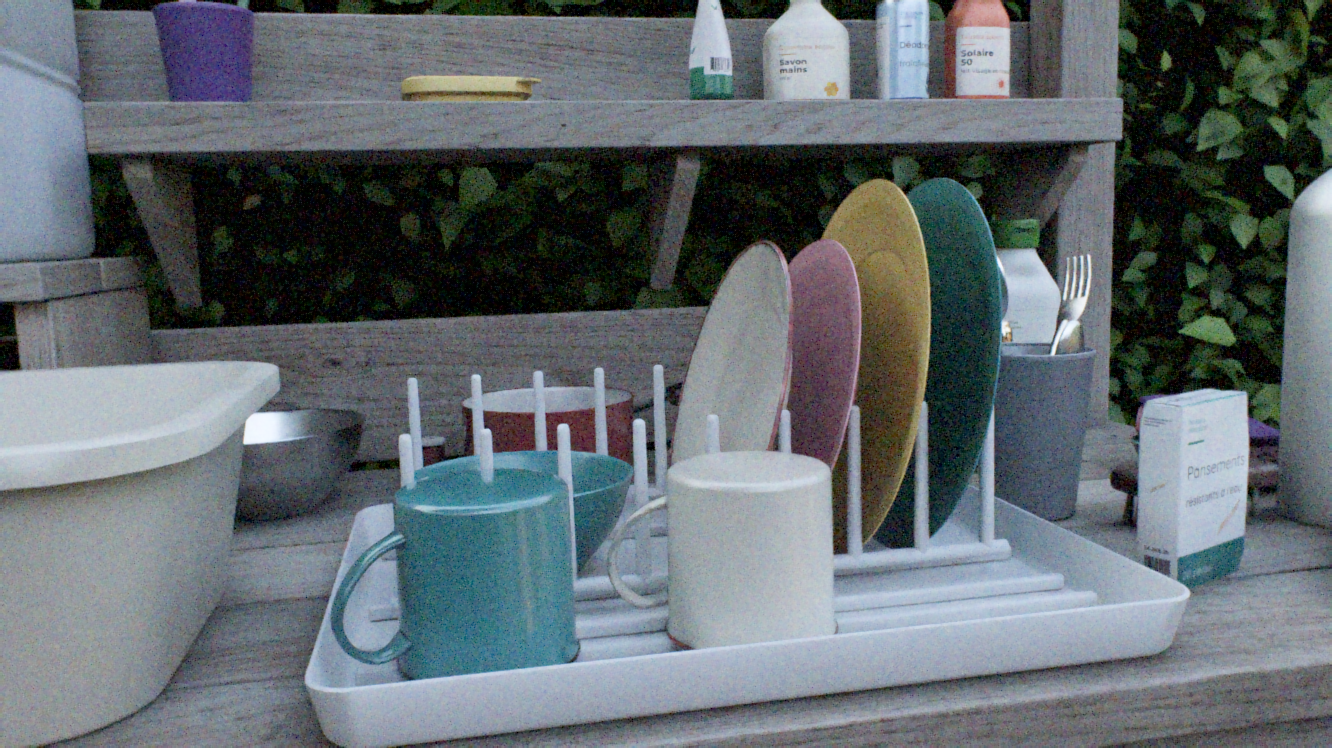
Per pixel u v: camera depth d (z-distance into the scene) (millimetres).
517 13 1291
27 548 409
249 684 493
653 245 983
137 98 899
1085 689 463
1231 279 1492
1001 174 1051
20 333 689
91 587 426
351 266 1376
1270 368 1576
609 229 1295
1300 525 697
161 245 854
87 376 647
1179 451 564
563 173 1250
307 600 606
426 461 896
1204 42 1513
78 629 428
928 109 877
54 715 433
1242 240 1399
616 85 978
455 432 987
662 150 873
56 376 644
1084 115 906
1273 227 1405
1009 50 973
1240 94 1370
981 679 475
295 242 1374
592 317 1000
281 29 915
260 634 556
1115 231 1540
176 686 495
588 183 1296
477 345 982
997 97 967
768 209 1385
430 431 982
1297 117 1400
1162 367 1503
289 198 1243
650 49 981
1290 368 706
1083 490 803
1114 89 1015
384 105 791
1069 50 1001
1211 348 1498
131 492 429
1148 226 1544
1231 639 512
